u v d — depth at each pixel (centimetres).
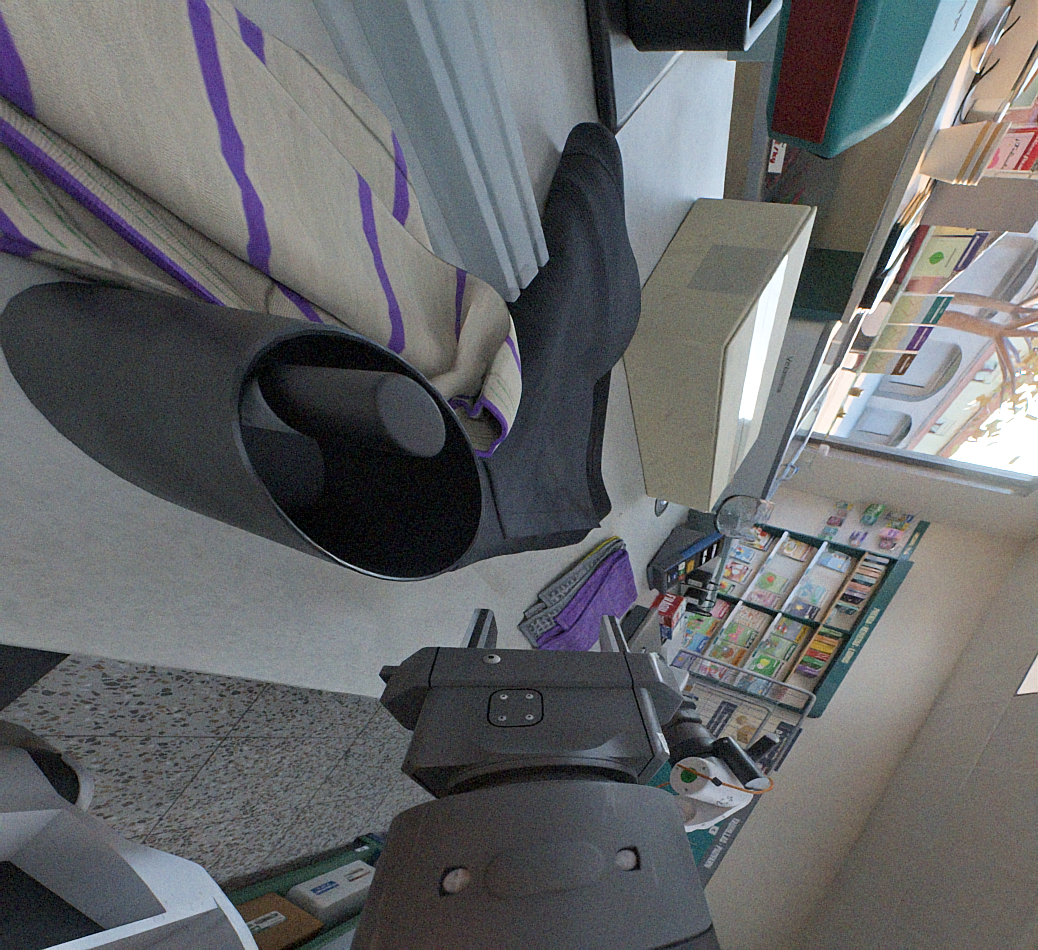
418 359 14.3
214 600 15.8
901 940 170.8
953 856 172.1
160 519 13.3
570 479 30.7
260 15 9.8
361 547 15.1
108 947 21.4
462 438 12.4
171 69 8.3
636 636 66.3
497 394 15.1
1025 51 64.8
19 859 25.6
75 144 8.0
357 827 164.2
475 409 15.2
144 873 24.9
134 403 8.5
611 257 19.8
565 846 6.6
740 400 33.1
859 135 14.2
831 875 243.4
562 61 15.8
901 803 226.7
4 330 9.1
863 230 92.6
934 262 149.5
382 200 12.2
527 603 37.4
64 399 9.4
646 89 18.4
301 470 15.6
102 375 8.5
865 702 262.6
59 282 9.4
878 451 252.8
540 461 26.6
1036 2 60.9
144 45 8.0
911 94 14.0
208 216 9.5
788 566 285.5
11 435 10.1
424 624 27.0
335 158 10.9
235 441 7.9
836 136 13.9
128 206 9.0
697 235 26.2
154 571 13.8
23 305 9.0
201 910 25.1
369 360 10.0
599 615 47.4
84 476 11.4
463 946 5.5
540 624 39.9
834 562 279.2
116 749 76.7
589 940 5.7
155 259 9.4
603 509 36.3
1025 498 238.4
